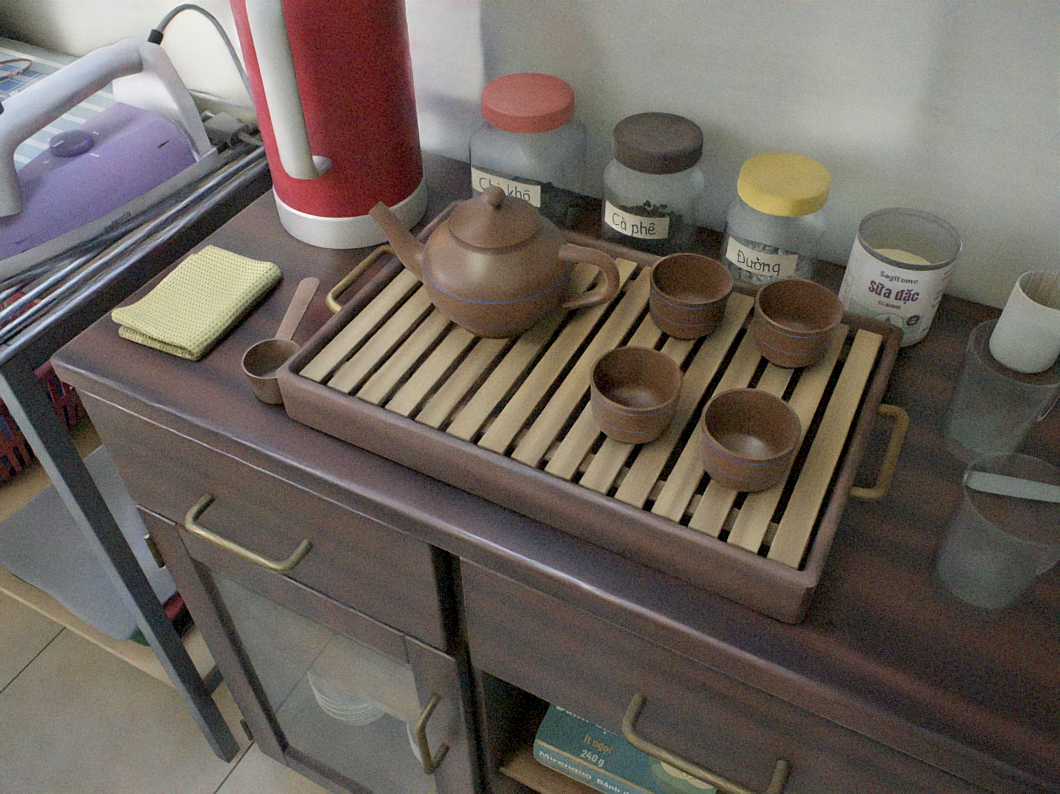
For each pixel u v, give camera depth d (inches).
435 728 33.90
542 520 23.52
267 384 26.06
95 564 48.69
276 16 24.76
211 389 27.30
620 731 26.74
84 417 60.14
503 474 23.00
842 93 28.36
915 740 19.83
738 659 21.09
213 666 47.35
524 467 22.68
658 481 22.91
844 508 24.00
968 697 20.23
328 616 31.70
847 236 31.44
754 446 22.87
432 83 35.56
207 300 29.37
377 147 30.10
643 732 26.09
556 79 30.88
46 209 32.18
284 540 29.25
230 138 38.73
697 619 21.66
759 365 27.58
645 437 22.61
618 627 23.03
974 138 27.38
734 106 30.31
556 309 27.36
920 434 25.86
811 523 21.65
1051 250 28.46
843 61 27.72
